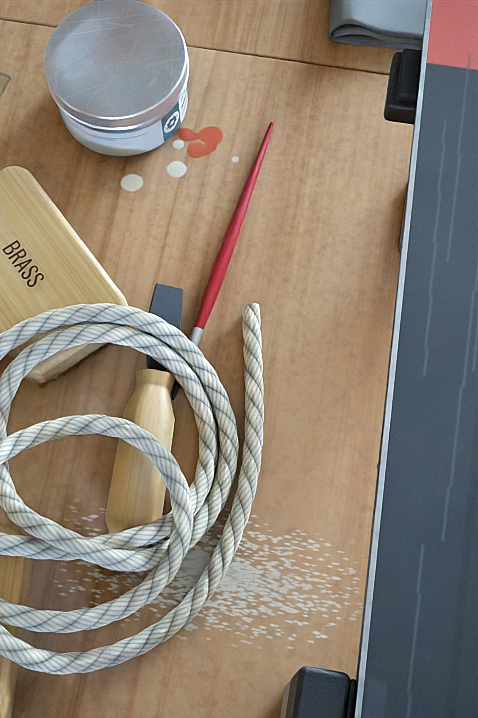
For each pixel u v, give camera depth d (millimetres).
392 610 399
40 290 569
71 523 562
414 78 490
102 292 568
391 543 407
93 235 621
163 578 522
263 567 553
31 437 542
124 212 626
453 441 421
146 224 623
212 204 627
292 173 634
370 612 398
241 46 666
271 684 533
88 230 622
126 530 528
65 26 614
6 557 520
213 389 575
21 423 581
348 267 612
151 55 607
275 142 641
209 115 648
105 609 517
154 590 521
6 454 535
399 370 432
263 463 572
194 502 547
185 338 573
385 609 399
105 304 554
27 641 541
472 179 462
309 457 573
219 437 570
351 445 575
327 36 668
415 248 451
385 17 661
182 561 554
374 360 592
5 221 583
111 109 594
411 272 447
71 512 564
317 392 586
